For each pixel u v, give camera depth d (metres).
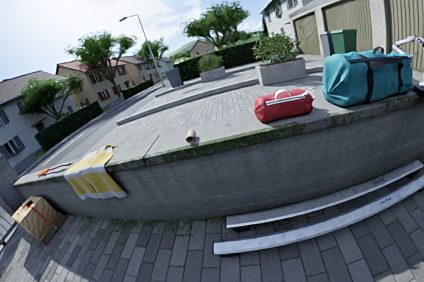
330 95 0.552
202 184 0.755
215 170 0.700
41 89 8.326
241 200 0.810
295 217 0.731
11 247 0.785
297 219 0.717
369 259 0.387
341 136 0.573
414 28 1.454
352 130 0.553
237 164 0.675
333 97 0.545
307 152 0.625
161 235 0.861
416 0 1.048
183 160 0.680
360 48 3.554
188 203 0.847
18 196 1.300
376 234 0.453
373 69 0.405
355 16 3.127
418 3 1.042
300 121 0.540
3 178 1.118
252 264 0.595
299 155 0.636
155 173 0.736
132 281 0.603
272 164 0.667
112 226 0.995
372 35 2.764
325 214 0.673
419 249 0.268
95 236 0.923
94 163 0.747
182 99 3.945
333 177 0.704
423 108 0.435
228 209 0.860
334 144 0.596
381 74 0.401
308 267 0.492
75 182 0.807
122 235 0.906
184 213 0.911
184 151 0.620
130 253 0.769
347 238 0.517
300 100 0.532
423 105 0.427
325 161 0.648
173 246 0.781
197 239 0.791
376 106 0.458
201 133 0.696
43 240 0.827
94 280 0.599
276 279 0.499
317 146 0.606
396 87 0.419
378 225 0.480
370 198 0.614
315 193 0.771
